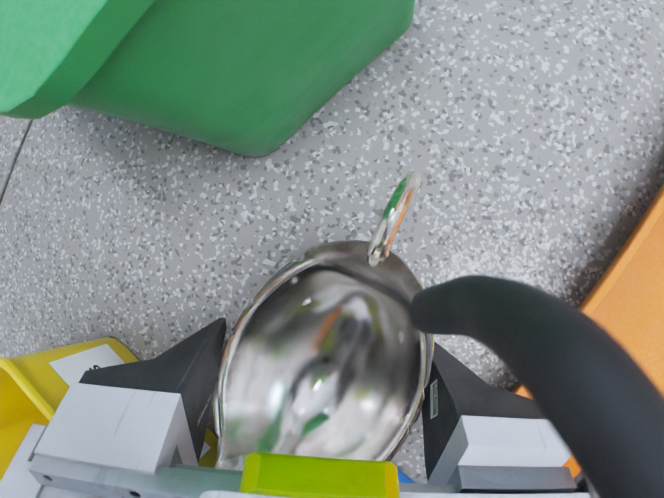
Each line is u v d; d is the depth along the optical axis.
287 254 0.209
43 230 0.246
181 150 0.207
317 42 0.122
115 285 0.242
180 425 0.122
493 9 0.146
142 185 0.219
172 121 0.114
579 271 0.171
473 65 0.158
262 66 0.115
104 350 0.228
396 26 0.147
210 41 0.088
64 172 0.230
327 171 0.192
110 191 0.225
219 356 0.170
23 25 0.057
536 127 0.159
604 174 0.155
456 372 0.141
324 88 0.163
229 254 0.217
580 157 0.156
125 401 0.117
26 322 0.272
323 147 0.189
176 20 0.074
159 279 0.232
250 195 0.205
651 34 0.124
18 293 0.267
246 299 0.221
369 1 0.115
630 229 0.158
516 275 0.181
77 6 0.054
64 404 0.115
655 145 0.142
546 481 0.110
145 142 0.211
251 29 0.094
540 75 0.150
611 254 0.164
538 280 0.178
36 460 0.101
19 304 0.270
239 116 0.136
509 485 0.110
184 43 0.083
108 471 0.101
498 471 0.113
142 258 0.231
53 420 0.110
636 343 0.169
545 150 0.161
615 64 0.136
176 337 0.239
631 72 0.135
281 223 0.205
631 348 0.170
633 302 0.165
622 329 0.169
